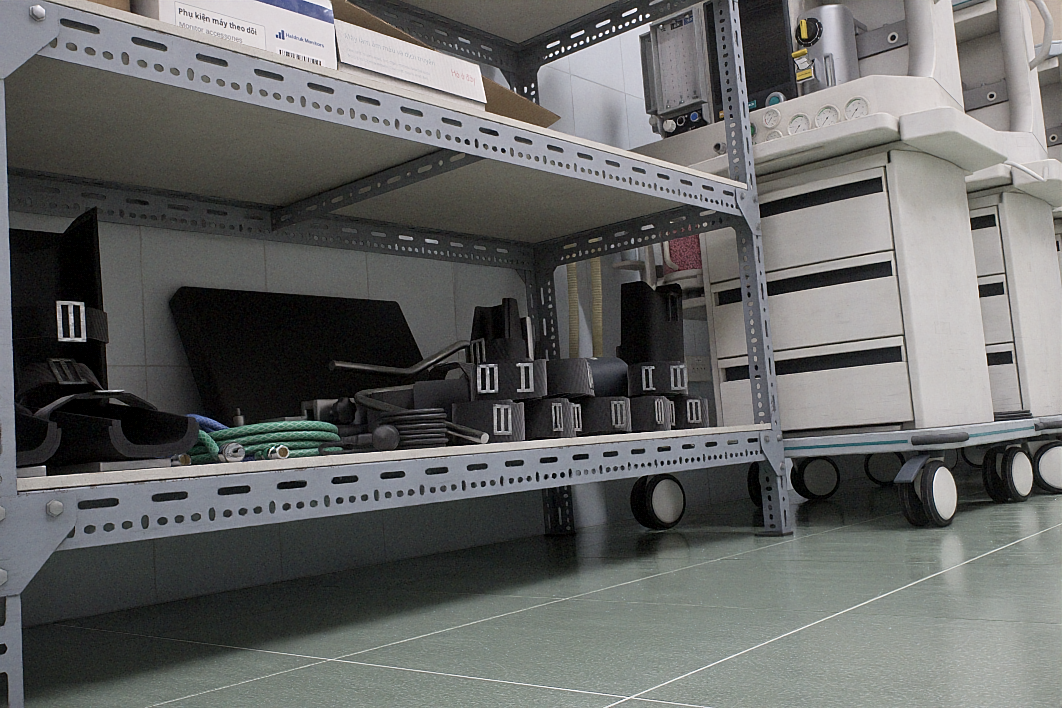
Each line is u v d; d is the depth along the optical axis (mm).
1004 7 2697
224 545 1812
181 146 1494
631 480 2738
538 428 1584
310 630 1308
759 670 901
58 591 1589
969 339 2128
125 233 1744
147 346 1749
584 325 2666
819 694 806
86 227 1321
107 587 1647
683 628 1123
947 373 2033
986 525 1890
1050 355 2548
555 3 2252
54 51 1009
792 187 2157
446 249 2242
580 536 2312
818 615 1136
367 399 1583
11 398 937
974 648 920
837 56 2282
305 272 2017
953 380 2048
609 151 1701
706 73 2529
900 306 2024
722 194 1966
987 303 2530
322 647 1181
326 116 1257
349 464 1221
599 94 2844
